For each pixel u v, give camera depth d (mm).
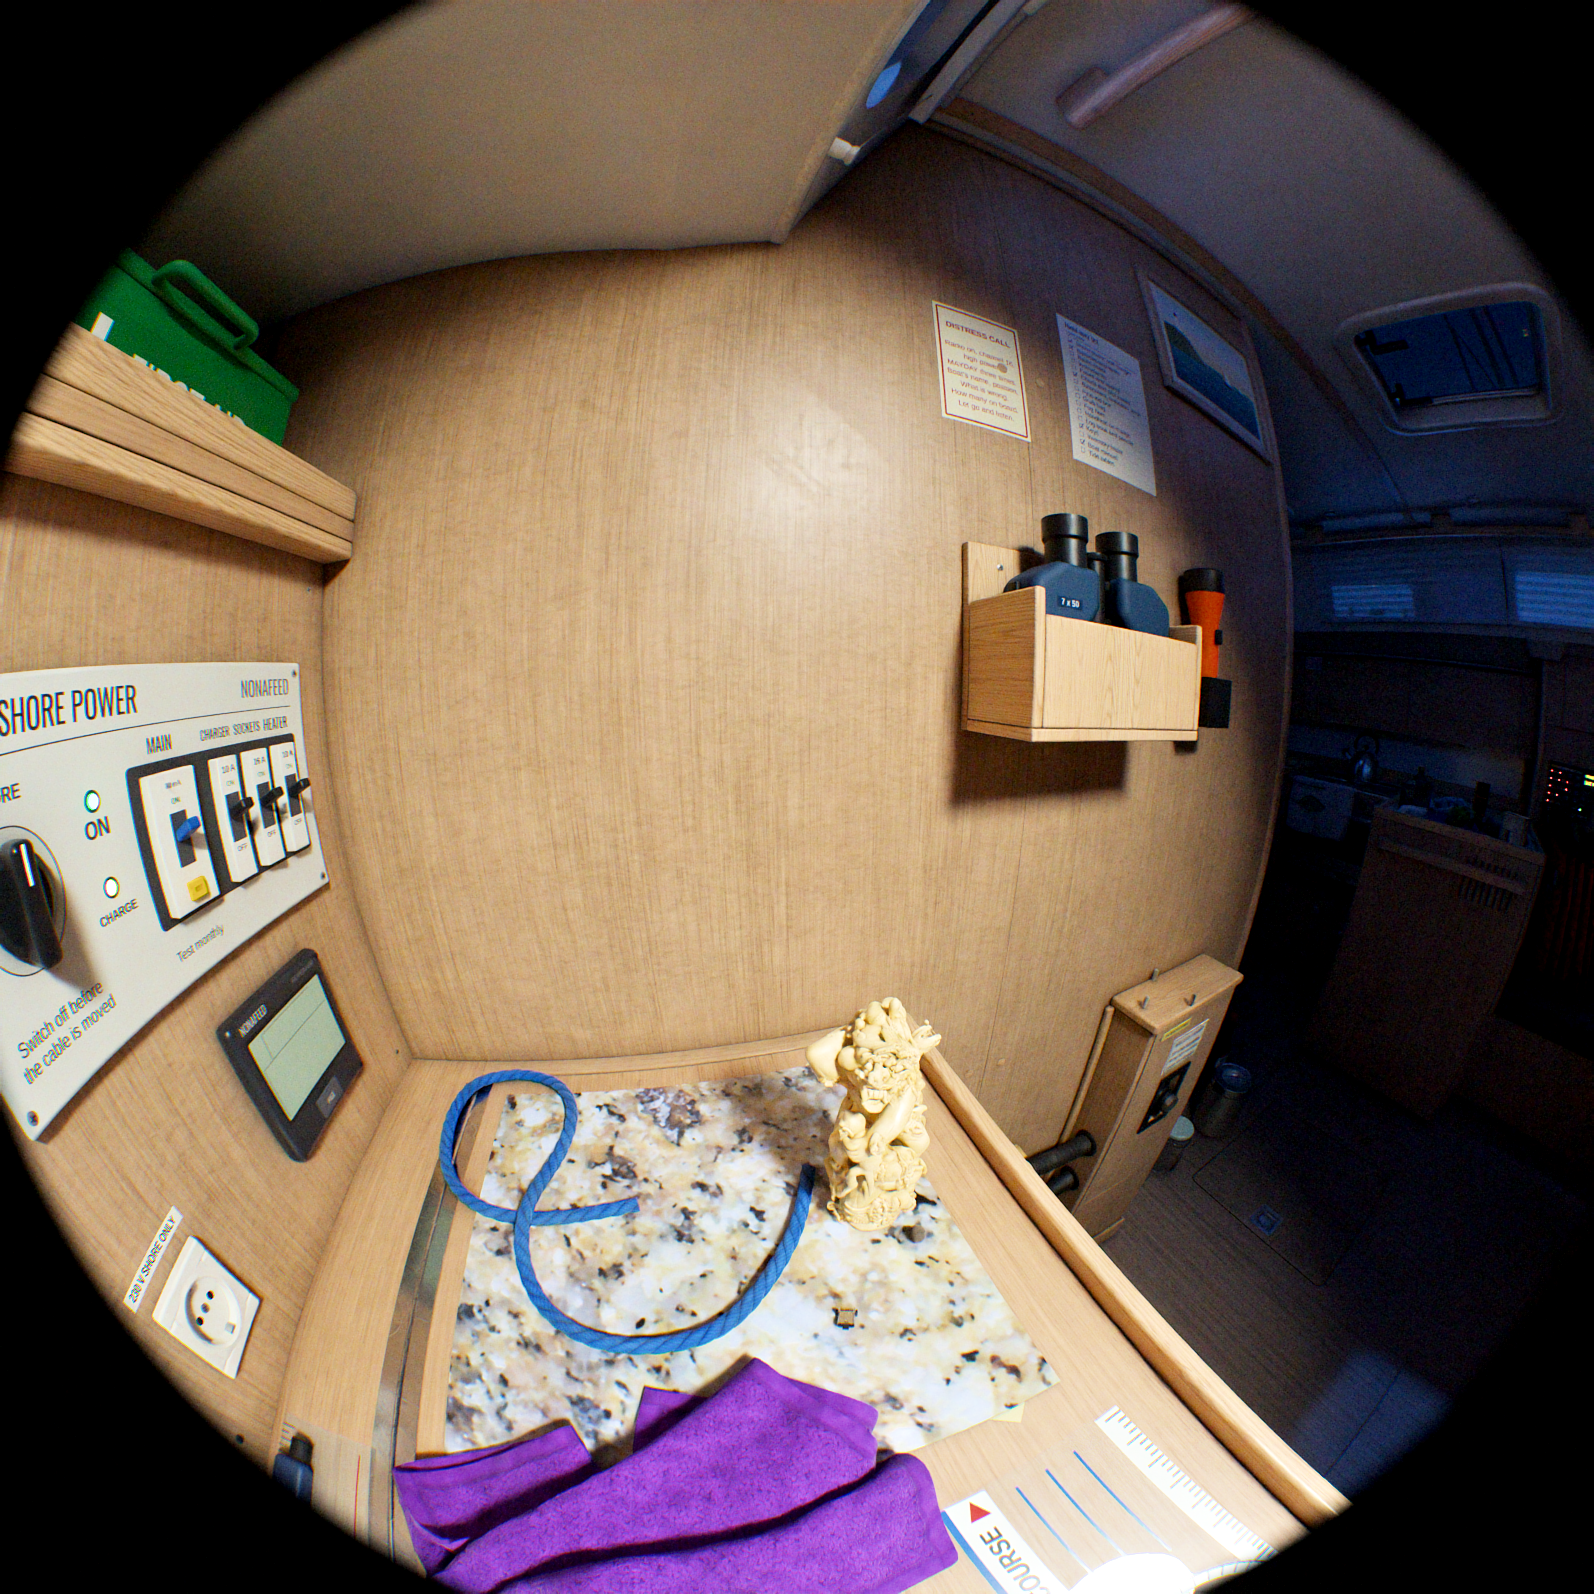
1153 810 546
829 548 368
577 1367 123
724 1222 239
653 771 362
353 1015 258
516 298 237
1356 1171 594
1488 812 843
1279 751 648
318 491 189
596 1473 60
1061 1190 611
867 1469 78
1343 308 303
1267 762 639
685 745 366
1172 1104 584
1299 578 1527
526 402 270
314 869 236
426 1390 72
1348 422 599
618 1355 137
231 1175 84
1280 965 1660
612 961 379
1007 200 325
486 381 253
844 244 303
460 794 317
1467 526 648
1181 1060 579
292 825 209
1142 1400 91
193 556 108
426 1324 112
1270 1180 715
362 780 287
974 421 380
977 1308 174
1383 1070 786
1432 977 697
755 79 100
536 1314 148
